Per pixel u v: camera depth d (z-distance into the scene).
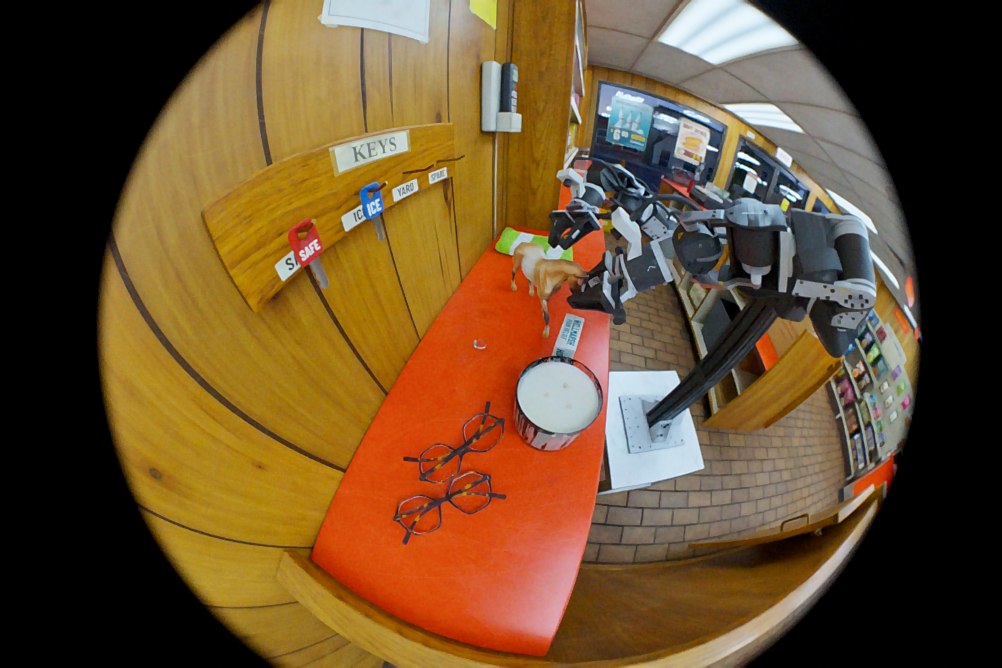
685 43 0.436
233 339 0.099
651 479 0.590
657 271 0.244
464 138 0.350
